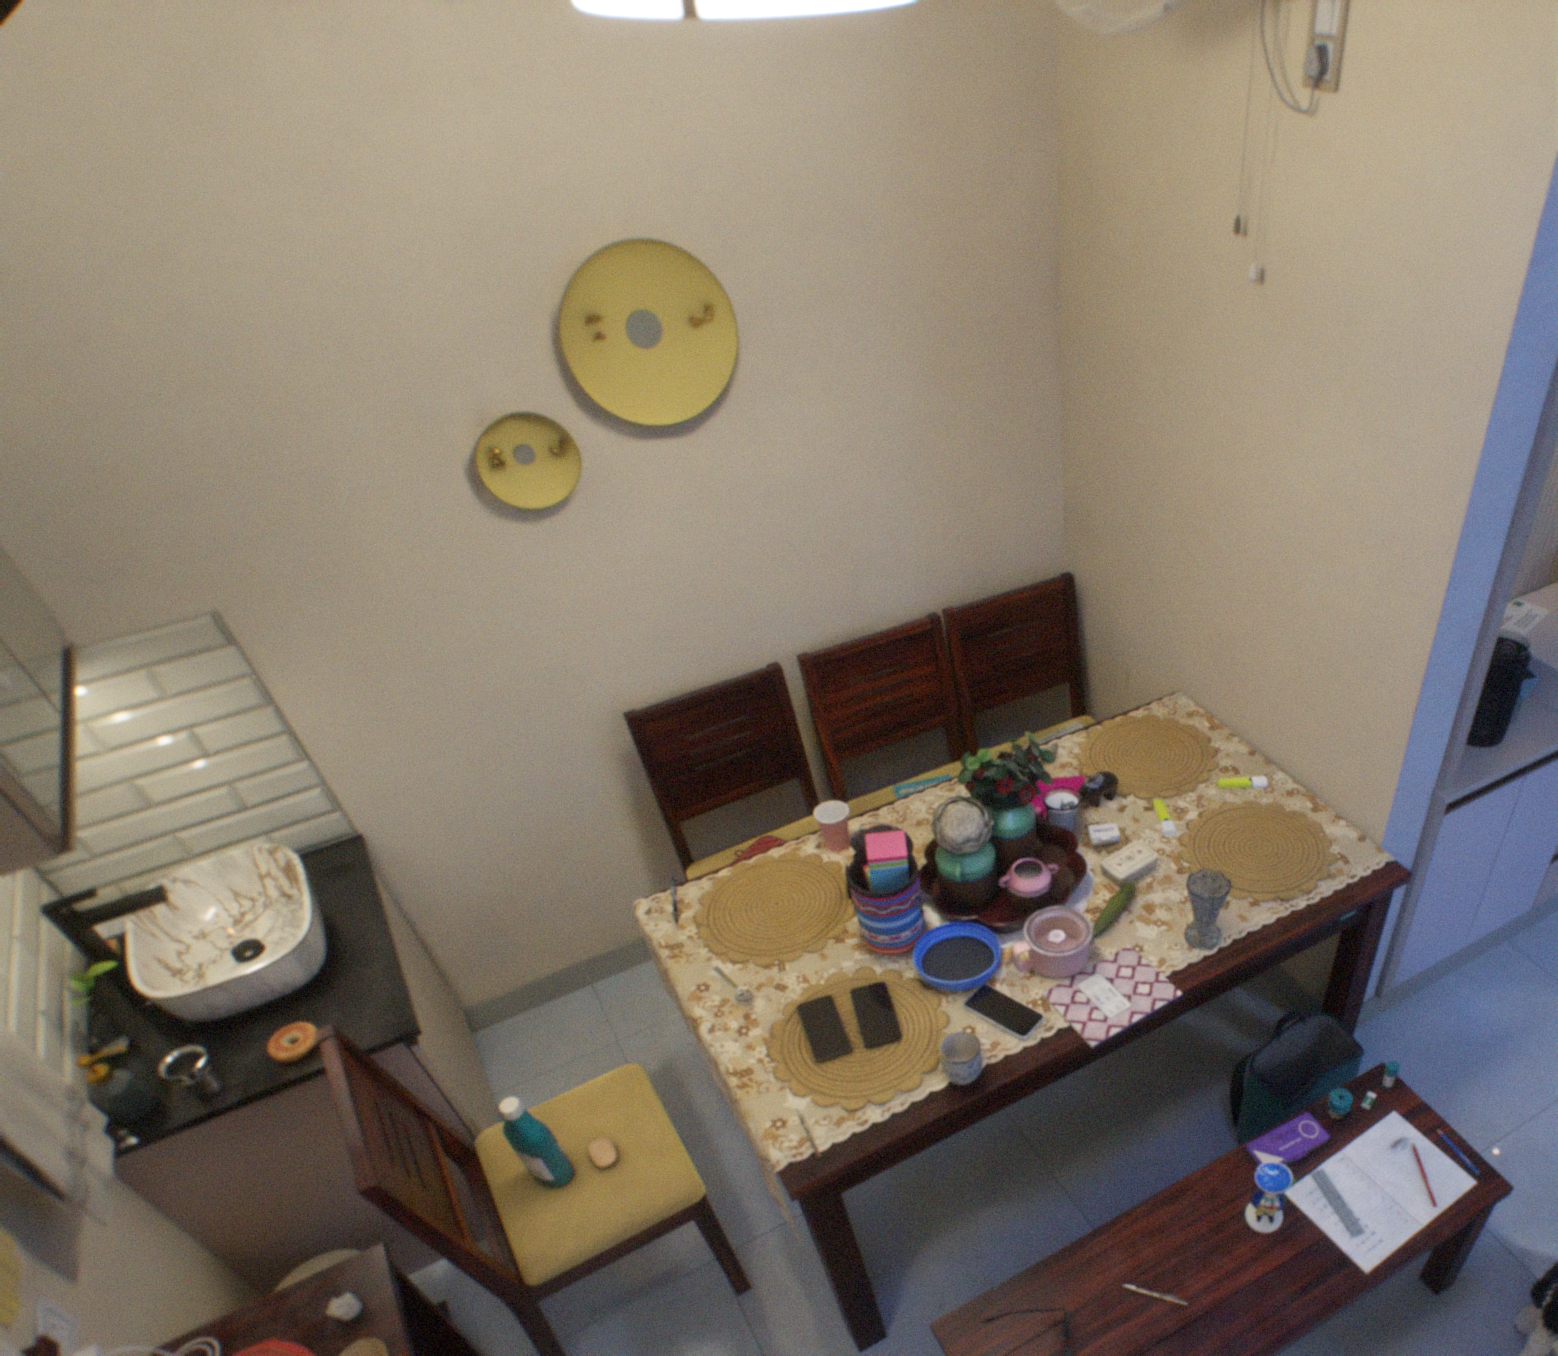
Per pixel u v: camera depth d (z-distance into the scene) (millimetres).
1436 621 2140
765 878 2445
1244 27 1943
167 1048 2127
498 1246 2176
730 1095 2140
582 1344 2470
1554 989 3217
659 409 2349
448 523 2292
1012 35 2314
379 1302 1895
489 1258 2027
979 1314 2058
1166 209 2297
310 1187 2275
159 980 2155
